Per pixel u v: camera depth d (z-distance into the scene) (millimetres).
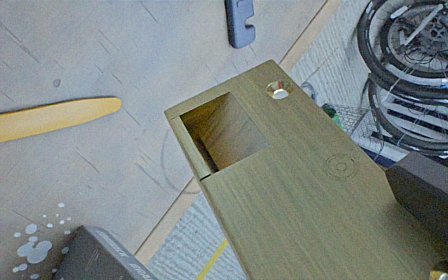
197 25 303
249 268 101
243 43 328
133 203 318
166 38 289
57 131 259
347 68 2190
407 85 1919
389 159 2414
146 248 343
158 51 288
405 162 93
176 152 330
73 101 255
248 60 350
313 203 108
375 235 99
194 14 298
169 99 308
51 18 235
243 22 321
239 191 117
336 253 98
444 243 93
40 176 261
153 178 323
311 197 110
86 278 272
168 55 295
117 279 256
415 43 2090
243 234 108
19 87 235
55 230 281
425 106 2370
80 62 254
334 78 2140
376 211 103
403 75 2118
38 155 256
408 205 98
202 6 301
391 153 2289
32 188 260
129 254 282
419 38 2046
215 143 144
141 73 285
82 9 244
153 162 318
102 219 304
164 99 305
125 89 281
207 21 308
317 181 112
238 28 320
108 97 272
